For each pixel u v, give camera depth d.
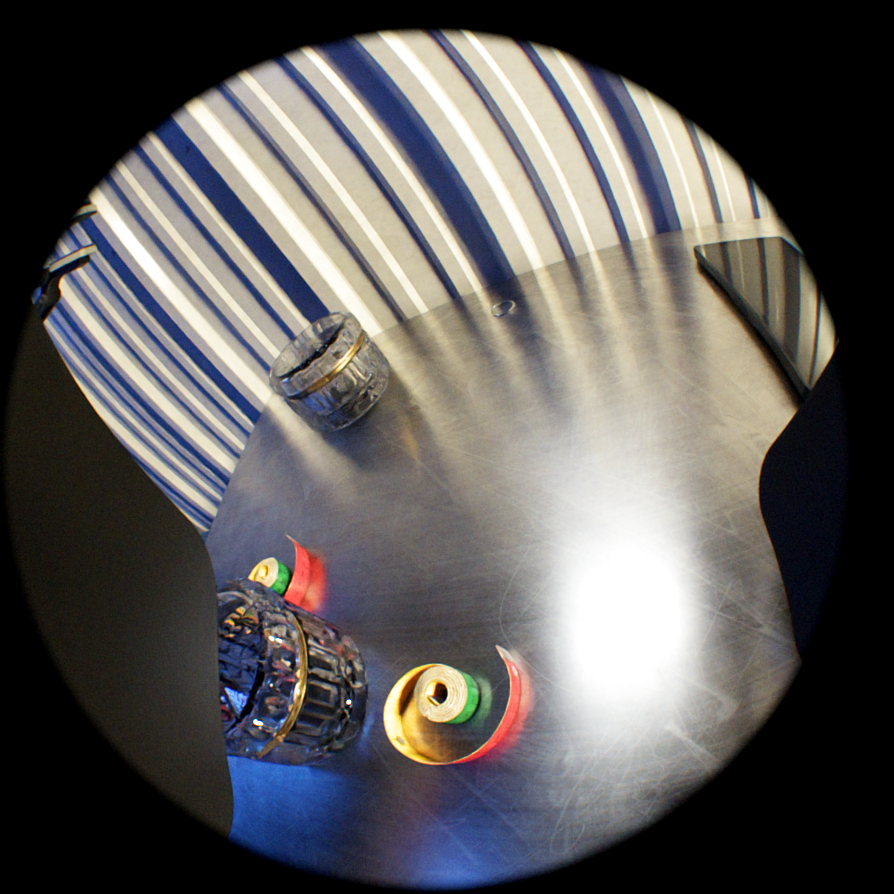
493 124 0.335
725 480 0.189
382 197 0.431
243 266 0.505
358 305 0.560
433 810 0.153
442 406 0.376
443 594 0.251
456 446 0.332
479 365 0.387
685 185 0.323
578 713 0.160
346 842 0.150
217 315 0.582
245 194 0.400
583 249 0.450
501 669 0.199
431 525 0.294
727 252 0.273
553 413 0.299
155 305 0.557
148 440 0.857
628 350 0.296
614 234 0.427
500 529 0.261
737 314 0.248
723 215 0.339
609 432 0.260
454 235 0.469
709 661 0.137
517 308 0.420
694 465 0.208
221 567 0.407
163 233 0.440
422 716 0.201
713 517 0.182
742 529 0.166
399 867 0.126
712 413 0.219
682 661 0.147
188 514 1.155
